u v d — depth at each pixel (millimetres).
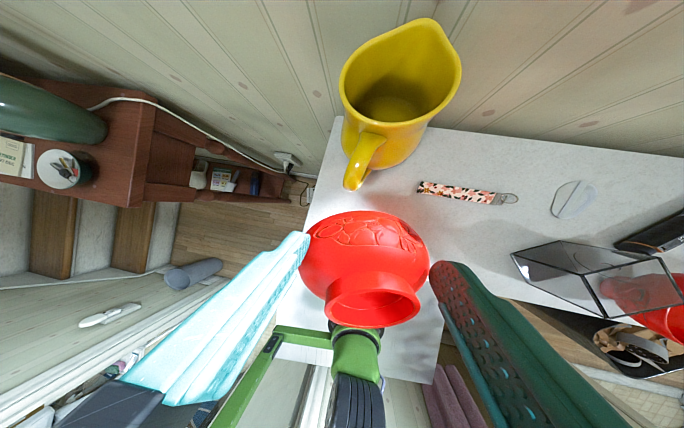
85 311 752
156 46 187
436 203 239
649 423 662
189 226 1205
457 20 114
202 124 423
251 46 164
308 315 472
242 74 208
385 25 125
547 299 234
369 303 99
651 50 112
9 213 819
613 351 576
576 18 102
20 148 310
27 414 471
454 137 228
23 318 673
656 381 942
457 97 183
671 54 112
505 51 128
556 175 218
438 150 232
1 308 698
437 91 116
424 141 233
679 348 496
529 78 147
